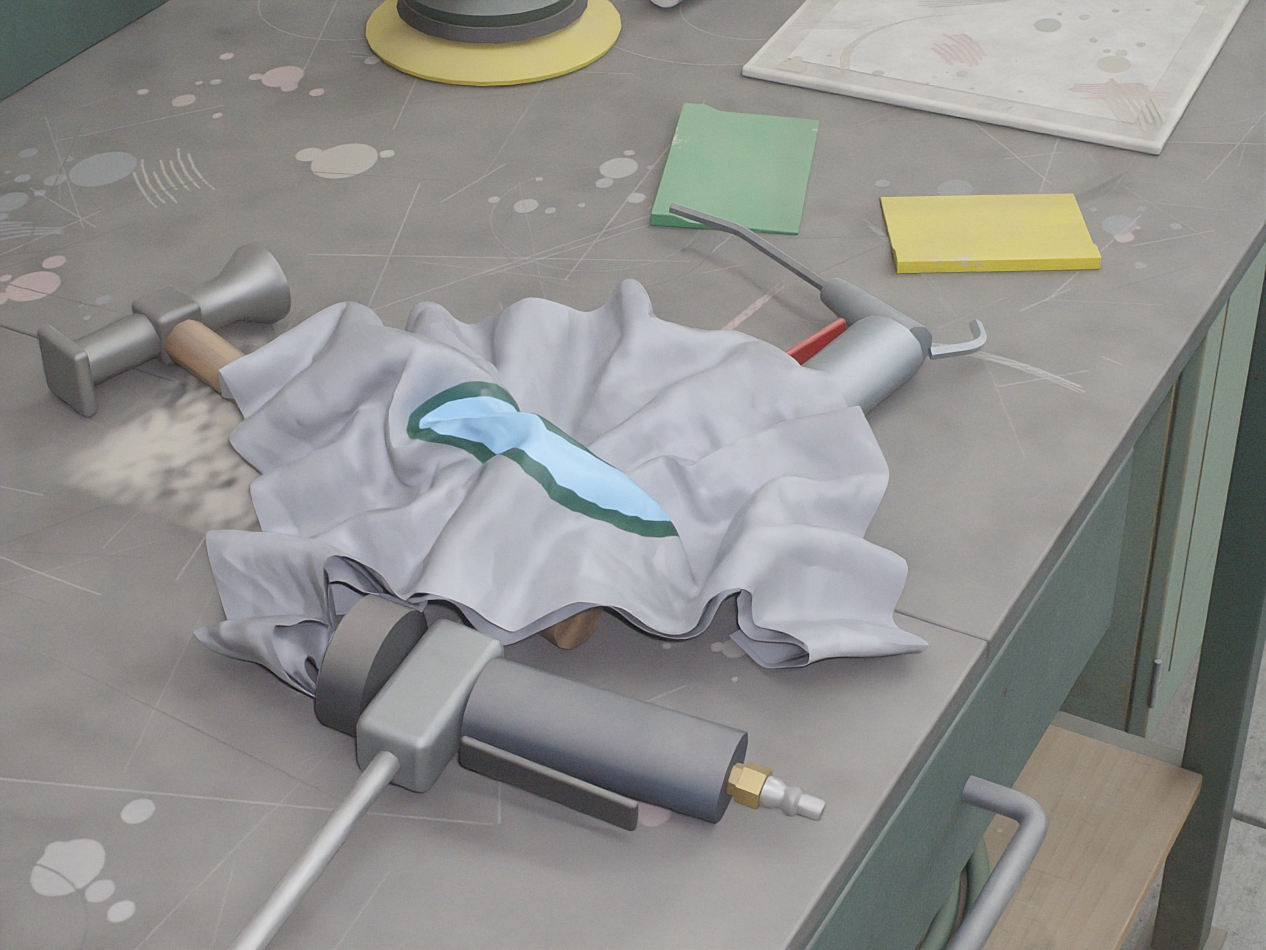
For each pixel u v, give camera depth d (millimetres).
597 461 938
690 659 924
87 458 1038
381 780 833
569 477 922
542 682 859
